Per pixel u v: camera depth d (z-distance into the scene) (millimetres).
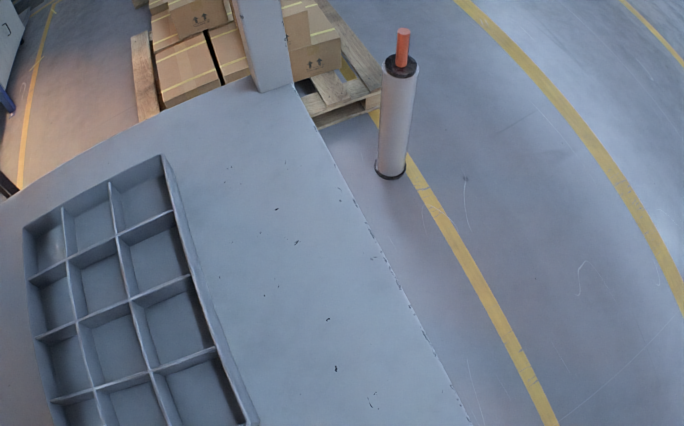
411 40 1913
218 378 278
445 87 1765
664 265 1344
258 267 321
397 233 1461
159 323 297
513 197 1511
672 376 1121
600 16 2110
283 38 353
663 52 1997
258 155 368
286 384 280
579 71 1837
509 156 1595
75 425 251
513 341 1269
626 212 1465
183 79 1439
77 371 274
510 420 1145
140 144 381
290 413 270
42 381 244
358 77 1799
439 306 1339
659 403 1079
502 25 1986
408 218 1486
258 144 373
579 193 1512
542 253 1405
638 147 1617
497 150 1609
